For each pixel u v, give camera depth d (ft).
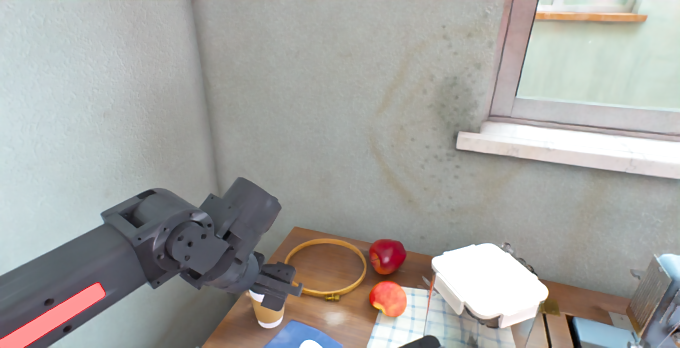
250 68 2.848
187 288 3.282
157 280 1.096
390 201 2.951
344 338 2.154
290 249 2.857
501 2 2.146
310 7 2.508
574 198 2.483
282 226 3.433
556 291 2.499
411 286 2.527
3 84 1.742
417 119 2.600
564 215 2.553
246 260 1.432
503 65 2.568
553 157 2.321
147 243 1.052
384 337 2.161
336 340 2.142
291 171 3.136
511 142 2.370
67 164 2.078
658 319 1.730
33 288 0.888
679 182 2.250
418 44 2.388
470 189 2.693
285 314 2.303
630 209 2.401
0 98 1.740
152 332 2.948
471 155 2.584
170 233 1.081
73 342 2.302
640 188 2.330
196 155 3.111
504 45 2.515
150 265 1.081
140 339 2.836
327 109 2.788
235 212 1.274
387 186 2.902
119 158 2.393
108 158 2.317
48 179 1.995
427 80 2.465
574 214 2.528
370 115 2.699
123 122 2.378
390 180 2.872
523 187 2.562
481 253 1.857
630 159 2.190
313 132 2.910
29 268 0.946
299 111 2.871
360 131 2.778
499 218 2.715
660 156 2.202
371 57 2.520
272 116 2.967
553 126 2.609
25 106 1.838
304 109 2.850
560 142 2.375
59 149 2.023
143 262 1.060
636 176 2.308
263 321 2.162
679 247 2.407
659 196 2.316
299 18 2.563
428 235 2.971
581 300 2.433
